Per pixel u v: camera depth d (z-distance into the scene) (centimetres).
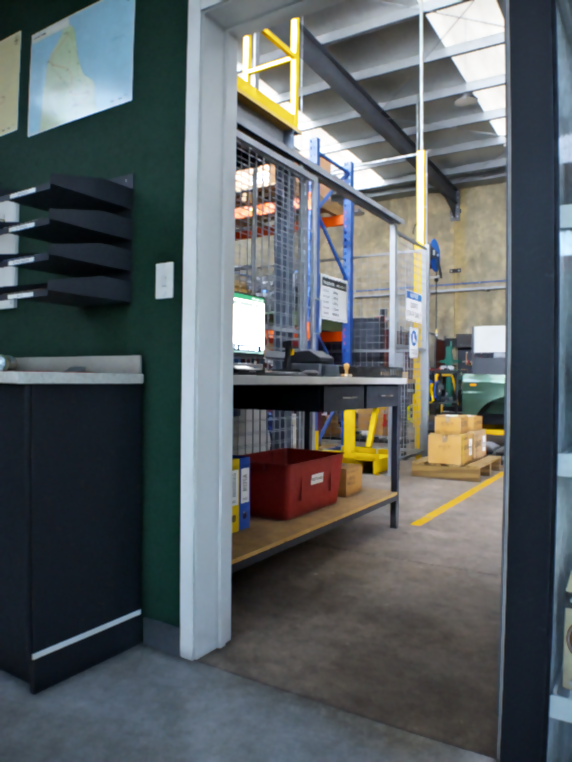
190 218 184.5
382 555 299.4
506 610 71.5
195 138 183.6
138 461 194.4
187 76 185.7
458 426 539.1
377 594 244.2
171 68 190.8
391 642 198.8
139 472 194.8
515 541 71.1
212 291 189.5
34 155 229.7
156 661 183.0
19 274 234.1
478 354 1503.3
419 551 306.7
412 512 398.0
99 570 180.8
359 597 240.7
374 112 1097.9
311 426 388.3
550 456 69.0
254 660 185.0
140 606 195.4
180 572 186.3
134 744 139.9
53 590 166.7
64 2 221.3
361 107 1036.4
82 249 182.1
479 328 1053.2
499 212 1478.1
